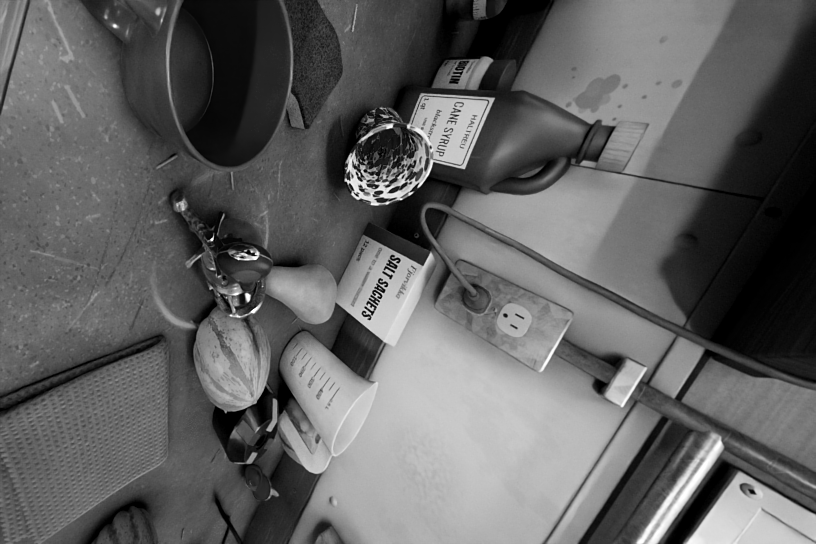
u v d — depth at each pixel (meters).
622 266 0.320
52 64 0.168
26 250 0.192
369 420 0.482
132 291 0.250
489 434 0.371
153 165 0.223
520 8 0.431
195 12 0.194
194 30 0.204
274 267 0.334
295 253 0.374
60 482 0.258
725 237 0.278
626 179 0.330
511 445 0.355
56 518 0.268
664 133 0.317
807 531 0.221
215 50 0.210
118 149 0.204
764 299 0.243
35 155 0.177
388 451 0.452
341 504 0.487
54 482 0.254
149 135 0.214
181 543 0.453
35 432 0.226
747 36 0.291
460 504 0.378
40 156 0.179
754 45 0.287
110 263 0.229
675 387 0.280
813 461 0.231
